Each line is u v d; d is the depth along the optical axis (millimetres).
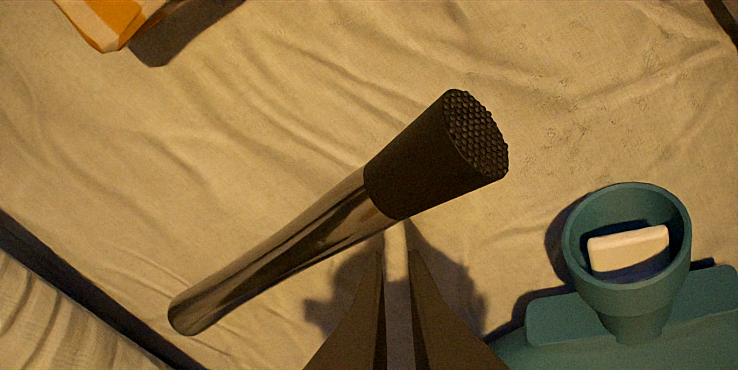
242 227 298
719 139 230
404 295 321
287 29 221
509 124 238
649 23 200
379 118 244
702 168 241
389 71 228
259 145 261
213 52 231
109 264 334
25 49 237
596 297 231
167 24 224
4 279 272
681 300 256
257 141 259
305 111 246
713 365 258
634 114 228
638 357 265
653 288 216
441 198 226
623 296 221
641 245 233
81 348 300
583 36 208
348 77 232
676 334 254
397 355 363
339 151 258
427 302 159
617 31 204
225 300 302
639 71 214
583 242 258
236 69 235
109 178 285
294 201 282
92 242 322
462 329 148
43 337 283
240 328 362
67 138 270
